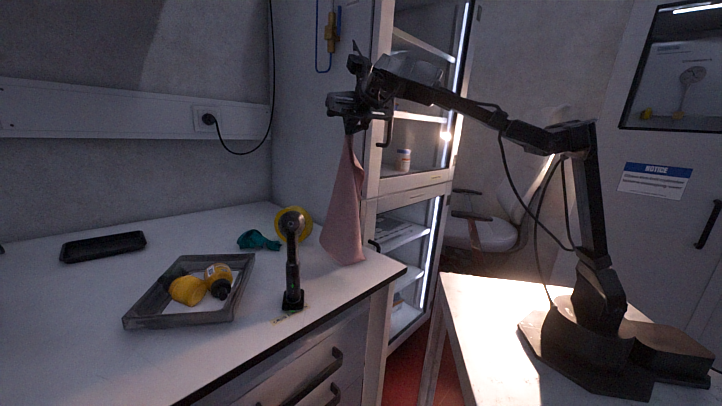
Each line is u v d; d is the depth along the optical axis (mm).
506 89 1745
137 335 437
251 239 750
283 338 452
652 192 996
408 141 1348
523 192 1370
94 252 669
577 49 1482
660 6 914
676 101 1224
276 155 1131
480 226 1689
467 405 451
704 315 954
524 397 427
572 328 486
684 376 477
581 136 401
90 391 347
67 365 379
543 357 496
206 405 436
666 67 1228
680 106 1187
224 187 1054
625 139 1023
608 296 448
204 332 453
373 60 721
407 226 1333
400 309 1475
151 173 875
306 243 807
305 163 1001
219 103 906
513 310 637
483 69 1819
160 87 840
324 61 846
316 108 908
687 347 483
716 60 1133
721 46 1119
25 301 493
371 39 719
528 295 701
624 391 439
